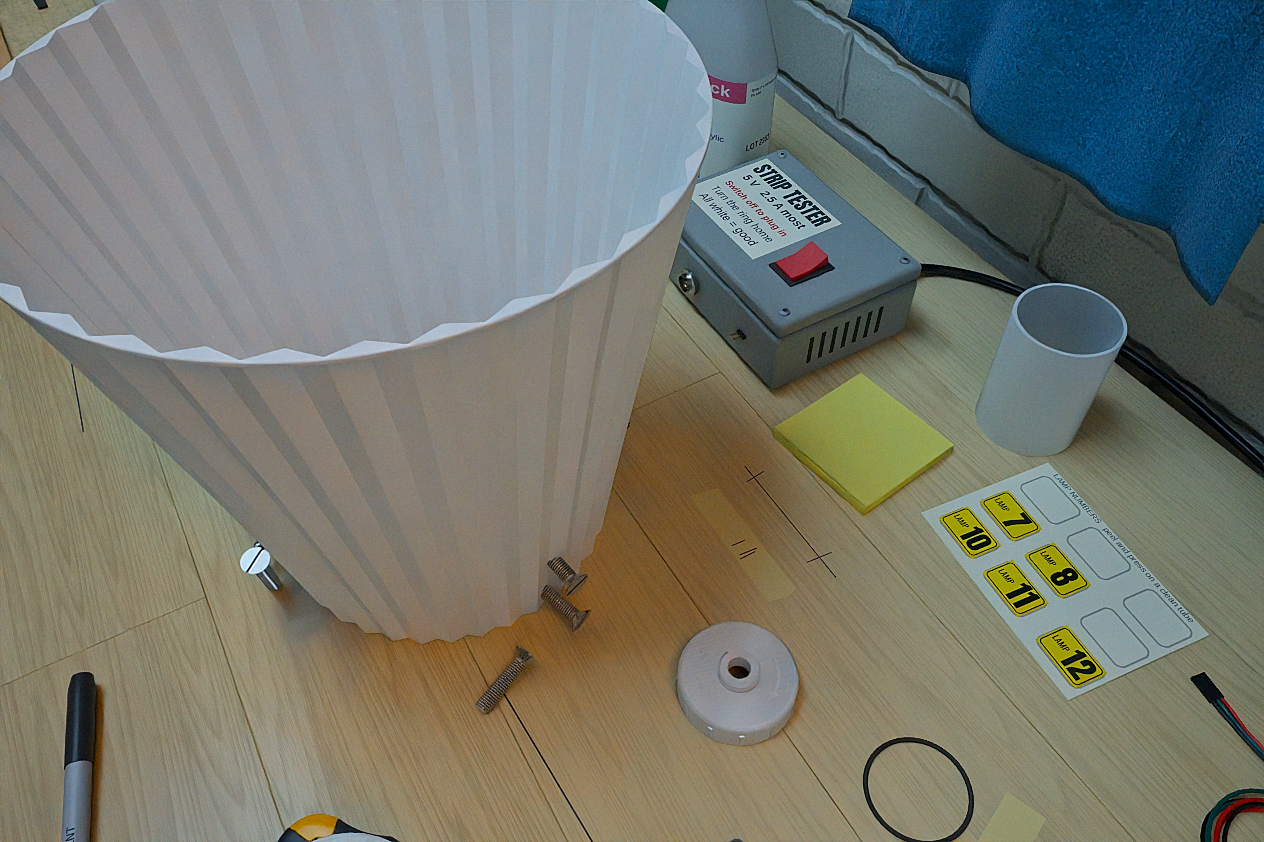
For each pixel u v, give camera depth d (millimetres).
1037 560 552
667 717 496
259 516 407
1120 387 638
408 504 388
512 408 359
